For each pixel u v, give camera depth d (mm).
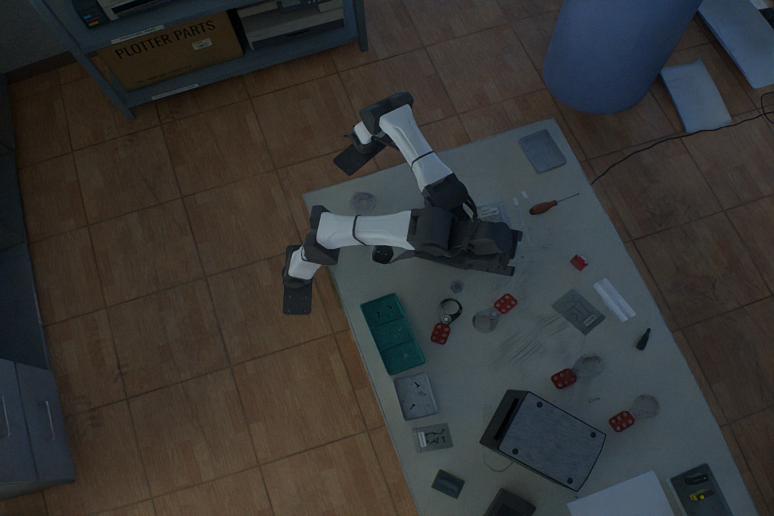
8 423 1792
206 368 2340
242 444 2237
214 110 2728
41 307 2461
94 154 2688
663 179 2493
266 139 2663
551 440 1304
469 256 1135
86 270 2504
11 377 1969
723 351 2248
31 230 2581
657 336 1496
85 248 2538
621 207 2463
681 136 2547
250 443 2237
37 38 2652
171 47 2484
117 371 2355
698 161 2511
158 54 2497
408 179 1679
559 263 1573
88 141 2713
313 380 2301
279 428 2249
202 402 2297
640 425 1429
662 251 2391
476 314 1541
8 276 2408
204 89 2769
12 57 2702
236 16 2749
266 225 2526
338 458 2202
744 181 2470
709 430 1414
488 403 1467
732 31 2721
